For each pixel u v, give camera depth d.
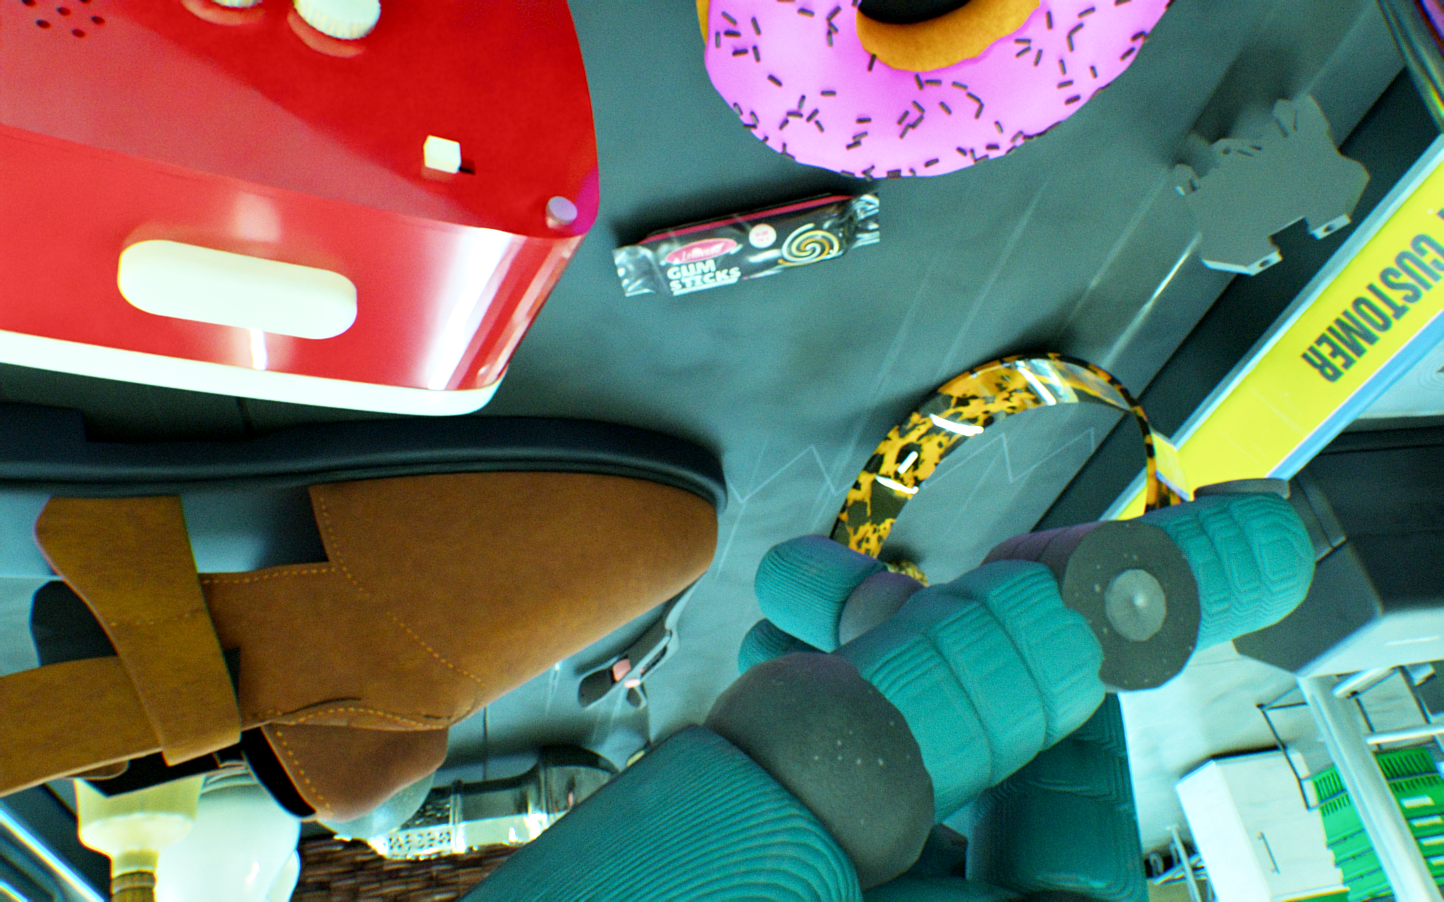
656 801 0.095
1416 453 0.528
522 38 0.227
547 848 0.094
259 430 0.372
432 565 0.362
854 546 0.444
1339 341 0.393
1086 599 0.112
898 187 0.334
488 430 0.386
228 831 0.574
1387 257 0.368
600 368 0.380
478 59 0.217
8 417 0.335
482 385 0.234
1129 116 0.328
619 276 0.343
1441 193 0.346
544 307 0.349
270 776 0.360
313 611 0.345
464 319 0.212
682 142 0.304
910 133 0.268
